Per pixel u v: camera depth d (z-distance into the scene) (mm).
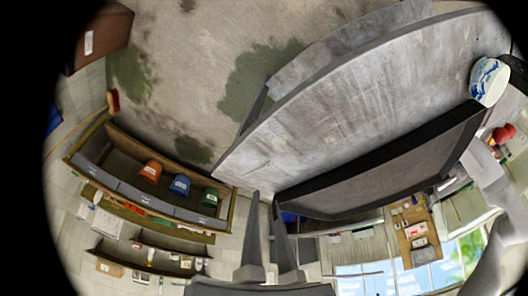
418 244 957
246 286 50
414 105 124
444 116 118
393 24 271
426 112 129
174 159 1376
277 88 624
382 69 94
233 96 836
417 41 56
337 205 462
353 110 142
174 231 1157
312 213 466
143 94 564
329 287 79
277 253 102
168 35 313
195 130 1046
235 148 192
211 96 799
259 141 182
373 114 145
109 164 598
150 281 508
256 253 73
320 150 205
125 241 536
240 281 52
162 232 1009
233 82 743
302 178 278
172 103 748
